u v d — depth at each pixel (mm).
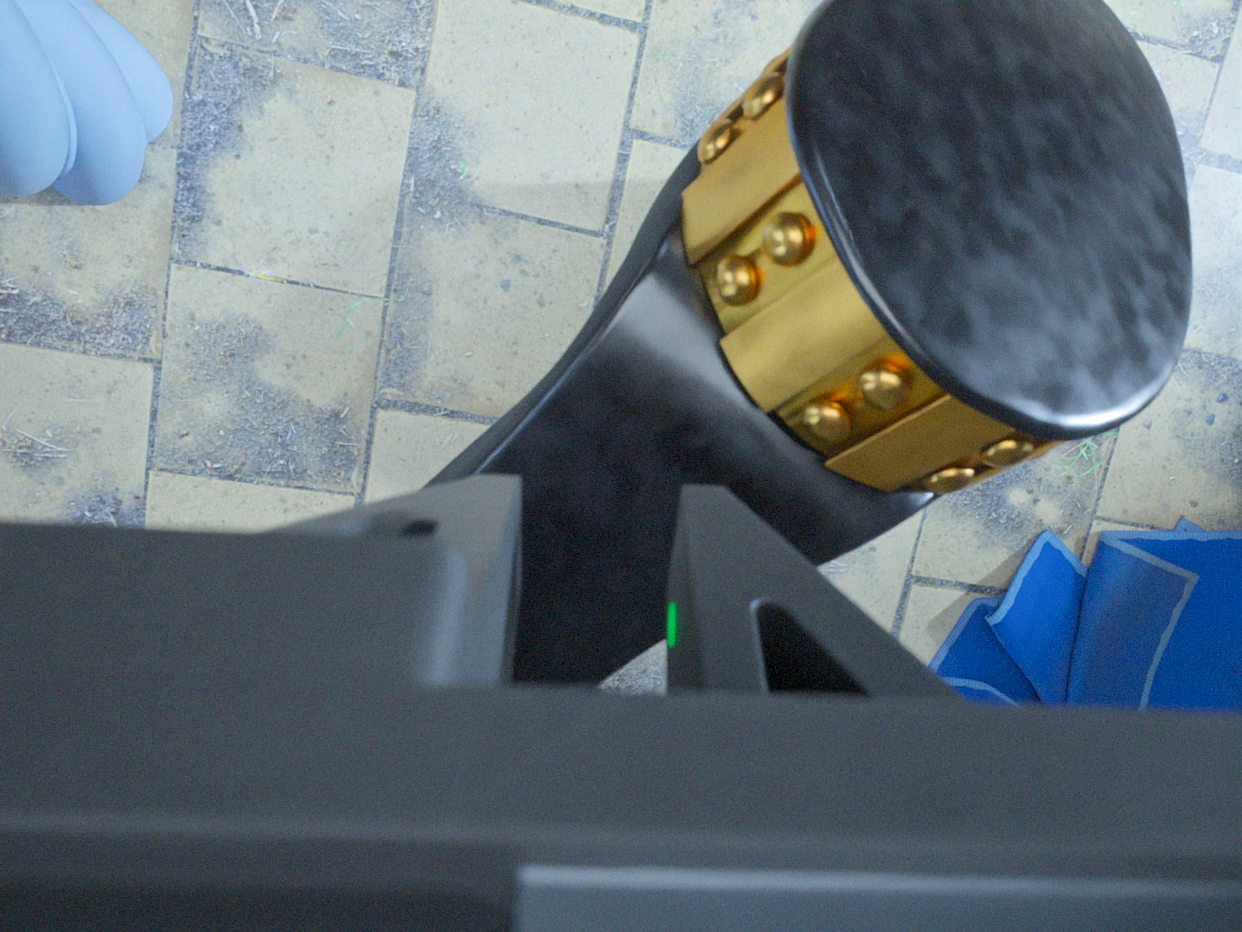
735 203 138
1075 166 159
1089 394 138
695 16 401
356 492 421
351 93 388
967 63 152
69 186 362
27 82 266
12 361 391
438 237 404
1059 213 151
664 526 158
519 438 157
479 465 162
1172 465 475
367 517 76
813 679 82
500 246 408
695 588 83
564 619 169
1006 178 146
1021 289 138
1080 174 159
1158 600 485
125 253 388
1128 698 485
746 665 77
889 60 140
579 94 401
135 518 410
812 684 82
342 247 400
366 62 387
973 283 132
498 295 412
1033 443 145
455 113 395
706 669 76
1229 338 465
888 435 138
